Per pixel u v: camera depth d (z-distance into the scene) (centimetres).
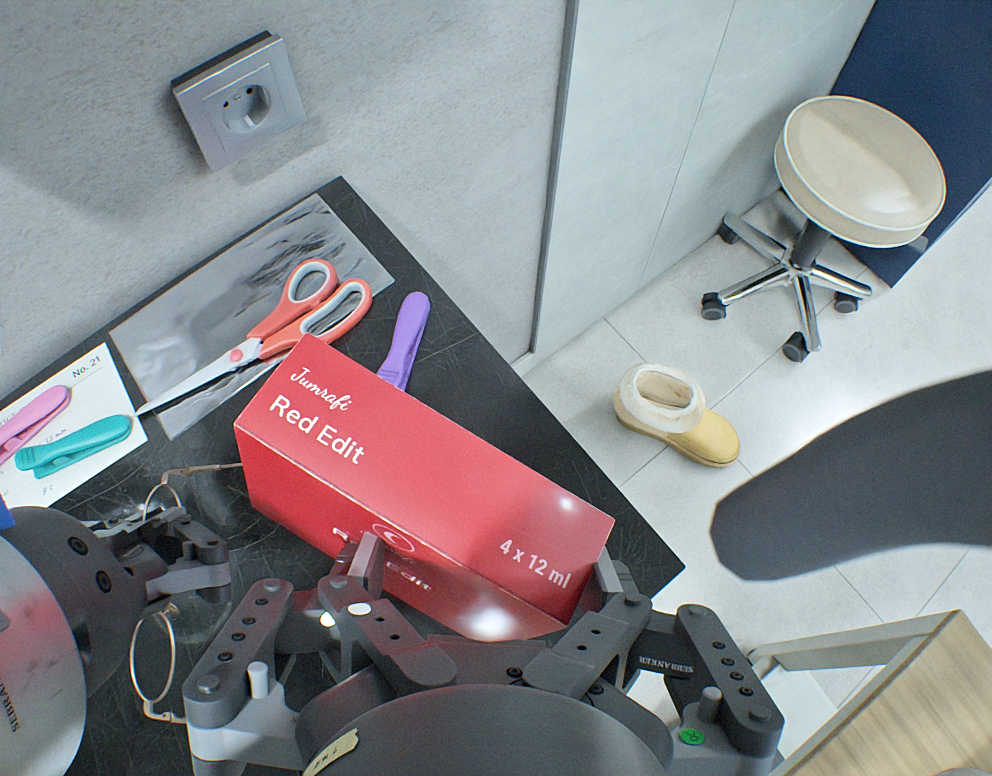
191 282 54.6
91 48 36.5
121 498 46.9
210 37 41.8
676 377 123.5
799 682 101.0
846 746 56.7
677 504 128.8
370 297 53.0
